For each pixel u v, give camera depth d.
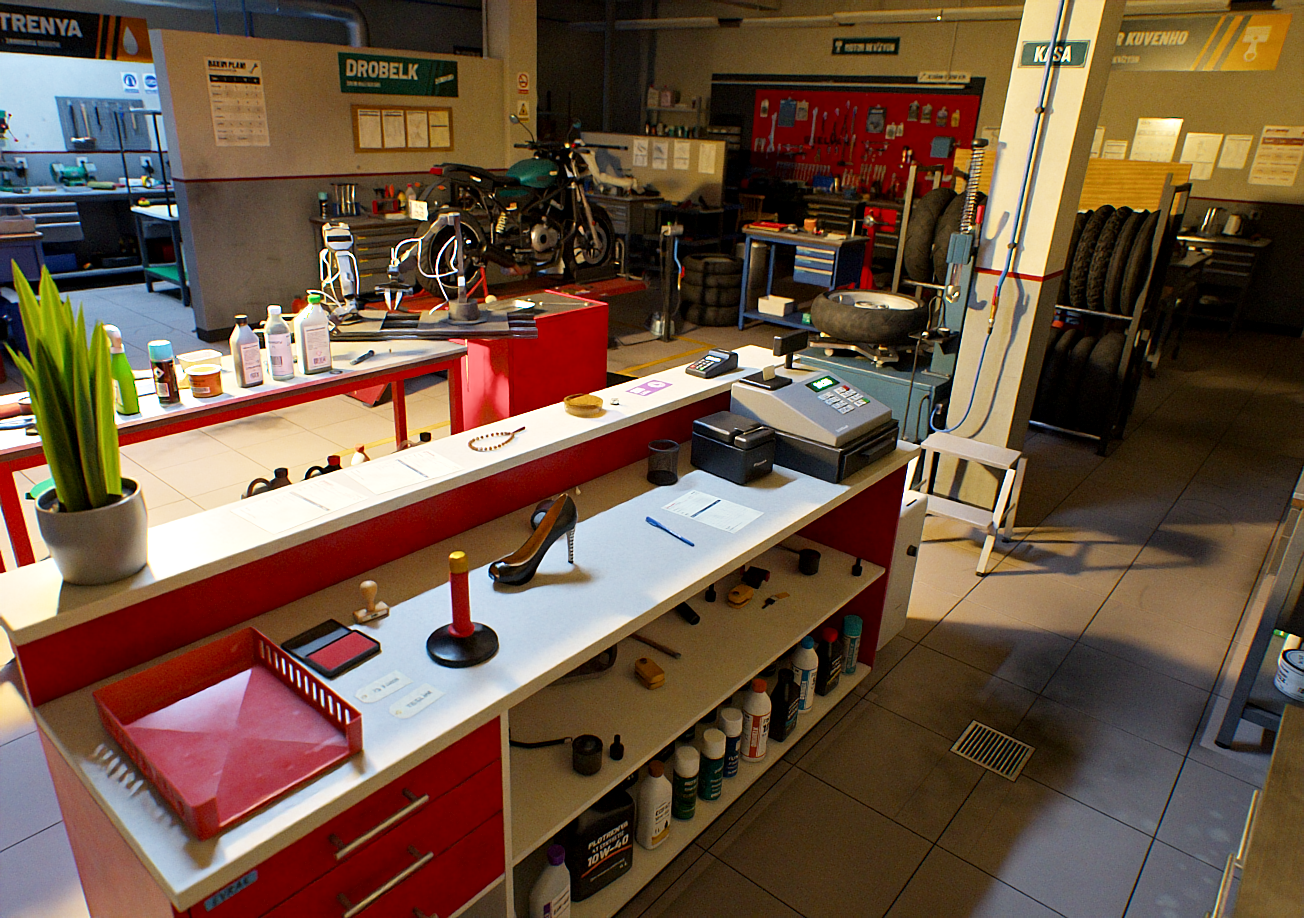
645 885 2.191
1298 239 8.290
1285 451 5.442
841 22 9.601
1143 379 6.862
